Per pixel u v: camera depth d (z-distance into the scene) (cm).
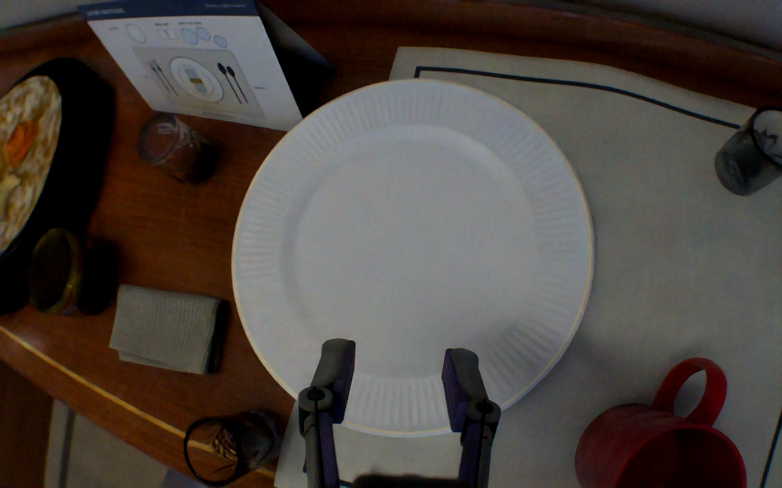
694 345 28.1
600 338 29.7
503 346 29.5
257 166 38.2
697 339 28.1
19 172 43.9
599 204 31.7
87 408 36.8
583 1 31.4
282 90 33.1
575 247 29.5
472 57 36.4
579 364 29.6
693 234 29.7
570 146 33.1
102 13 29.9
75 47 50.0
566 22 31.9
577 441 28.4
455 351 17.4
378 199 34.3
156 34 30.9
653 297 29.4
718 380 20.4
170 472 51.5
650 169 31.4
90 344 38.2
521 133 32.1
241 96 35.6
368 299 32.8
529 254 30.8
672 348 28.4
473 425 13.4
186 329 34.8
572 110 33.6
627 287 30.0
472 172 33.3
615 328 29.6
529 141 31.8
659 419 21.1
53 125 43.0
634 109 32.6
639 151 31.9
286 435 32.5
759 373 26.4
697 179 30.4
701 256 29.3
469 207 32.8
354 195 34.8
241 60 31.1
